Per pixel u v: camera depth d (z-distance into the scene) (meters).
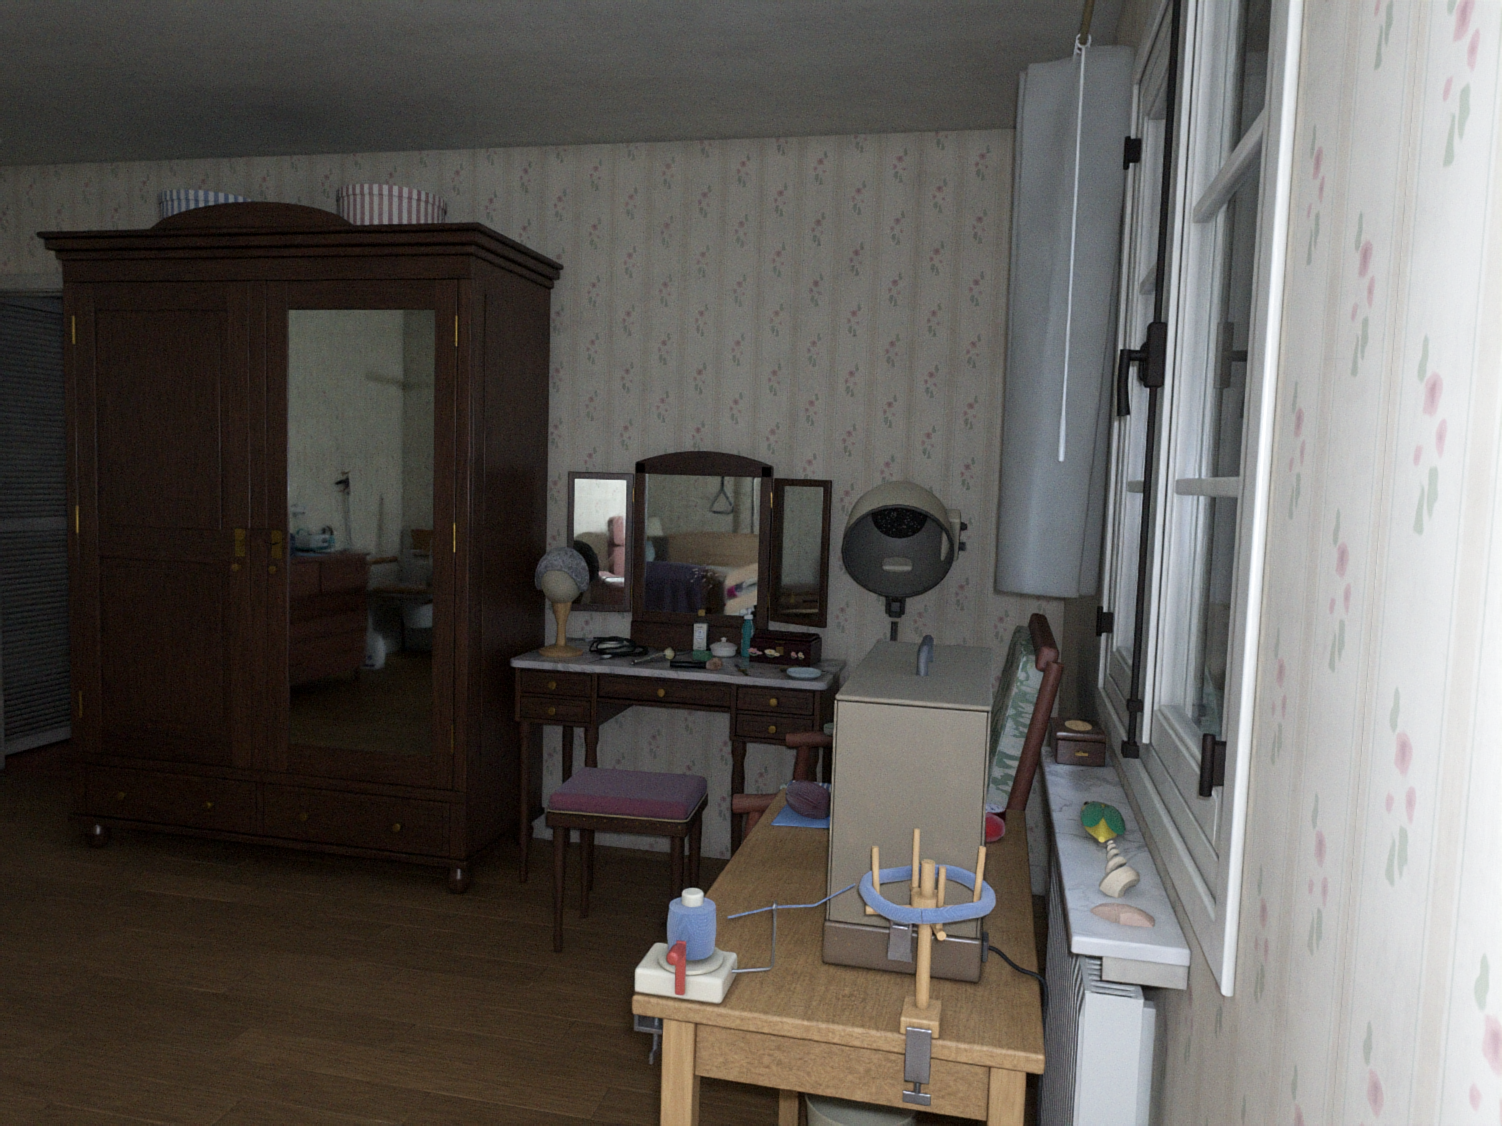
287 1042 2.491
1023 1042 1.184
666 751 3.799
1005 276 3.431
